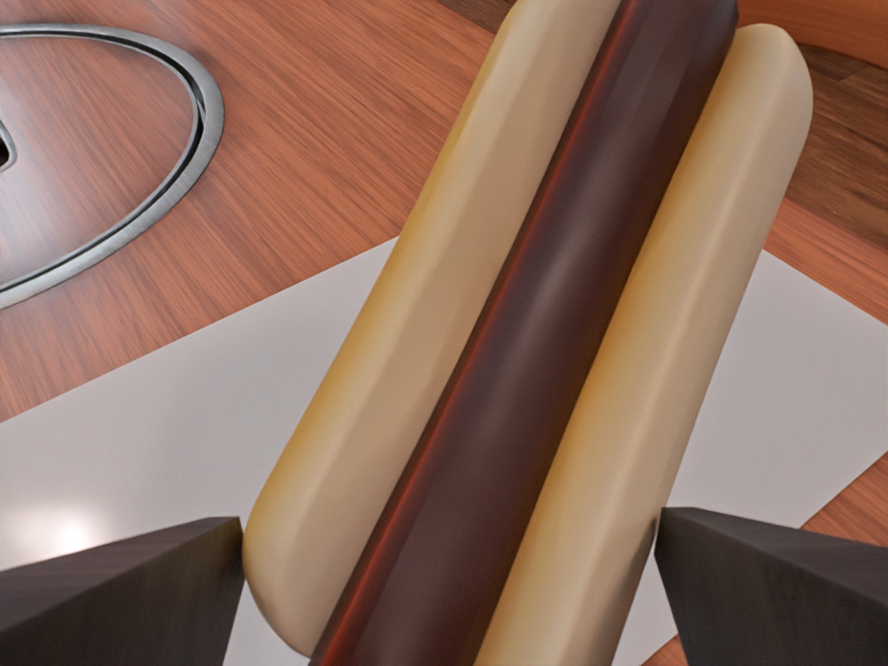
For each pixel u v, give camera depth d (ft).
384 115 1.875
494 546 0.387
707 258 0.429
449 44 2.127
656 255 0.451
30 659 0.204
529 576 0.390
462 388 0.424
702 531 0.343
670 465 0.418
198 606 0.340
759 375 1.272
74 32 2.238
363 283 1.450
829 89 6.652
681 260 0.439
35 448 1.203
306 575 0.376
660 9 0.457
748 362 1.292
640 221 0.452
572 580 0.372
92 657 0.239
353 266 1.485
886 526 1.080
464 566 0.377
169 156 1.777
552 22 0.456
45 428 1.229
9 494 1.145
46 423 1.236
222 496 1.134
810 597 0.241
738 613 0.302
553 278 0.439
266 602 0.371
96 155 1.787
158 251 1.535
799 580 0.248
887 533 1.072
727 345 1.320
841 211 5.475
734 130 0.446
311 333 1.362
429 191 0.467
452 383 0.433
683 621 0.374
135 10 2.329
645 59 0.455
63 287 1.466
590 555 0.376
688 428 0.431
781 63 0.442
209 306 1.421
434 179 0.470
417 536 0.381
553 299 0.435
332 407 0.408
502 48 0.472
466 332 0.450
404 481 0.407
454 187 0.449
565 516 0.396
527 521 0.407
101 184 1.706
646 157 0.451
